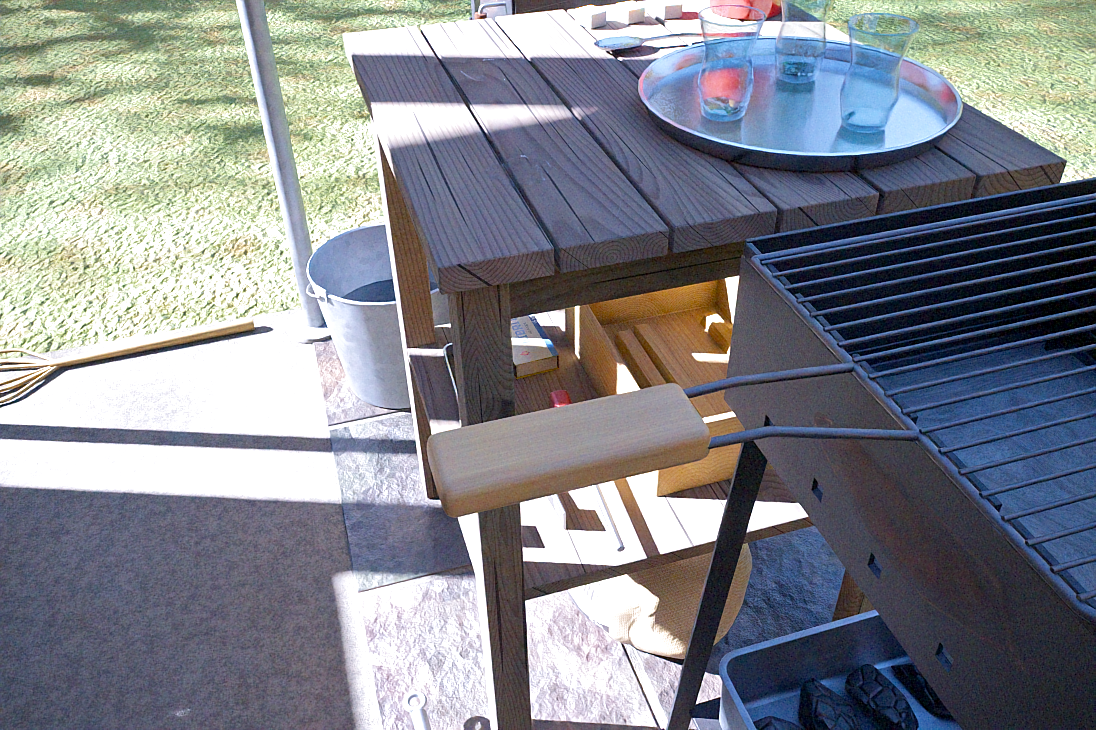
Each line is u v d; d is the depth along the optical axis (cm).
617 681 122.0
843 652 96.6
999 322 75.7
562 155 82.7
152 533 144.3
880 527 53.2
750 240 63.2
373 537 142.6
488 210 74.5
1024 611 42.8
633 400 45.1
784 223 75.1
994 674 45.9
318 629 129.6
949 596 48.2
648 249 72.5
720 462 106.7
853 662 98.3
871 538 54.6
